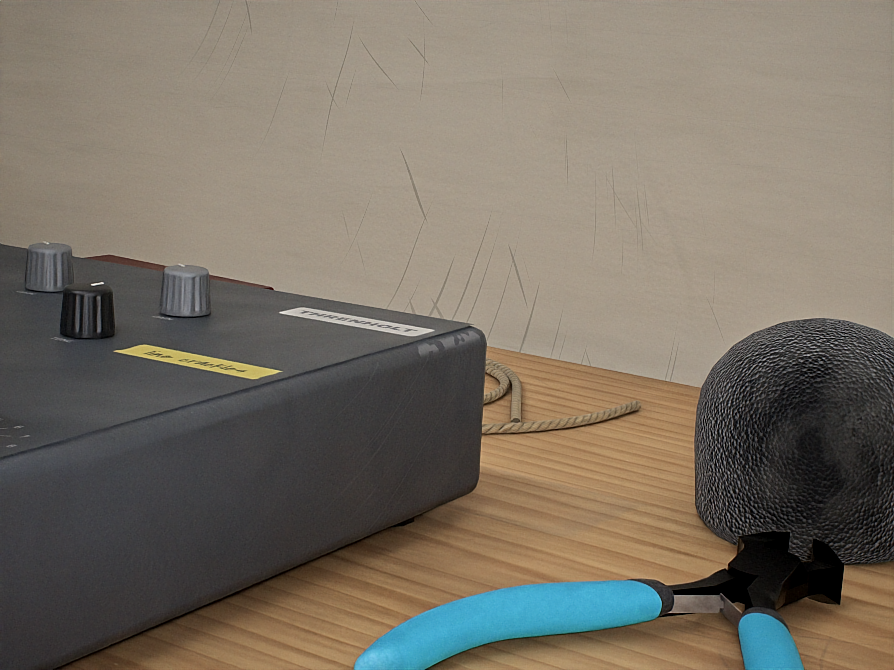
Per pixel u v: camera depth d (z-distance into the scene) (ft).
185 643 1.448
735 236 2.411
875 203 2.298
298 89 2.784
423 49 2.647
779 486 1.700
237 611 1.521
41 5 3.063
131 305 1.774
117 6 2.968
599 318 2.542
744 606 1.594
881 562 1.730
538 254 2.584
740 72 2.377
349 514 1.610
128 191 3.008
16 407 1.386
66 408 1.391
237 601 1.543
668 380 2.494
